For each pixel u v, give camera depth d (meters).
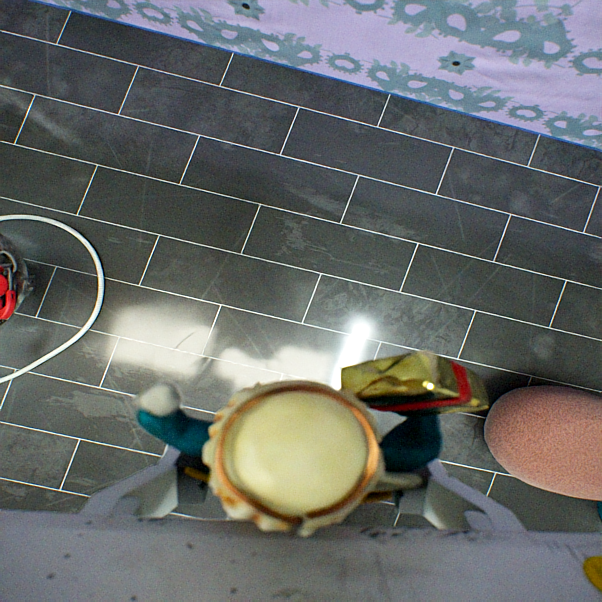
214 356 0.483
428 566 0.078
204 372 0.482
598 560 0.081
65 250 0.473
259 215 0.488
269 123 0.490
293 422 0.063
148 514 0.114
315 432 0.062
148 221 0.480
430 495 0.121
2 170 0.470
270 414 0.064
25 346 0.469
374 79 0.475
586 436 0.413
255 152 0.488
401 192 0.499
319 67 0.476
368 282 0.495
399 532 0.088
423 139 0.501
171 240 0.481
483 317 0.504
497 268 0.506
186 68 0.484
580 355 0.512
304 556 0.080
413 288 0.499
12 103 0.471
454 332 0.502
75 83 0.476
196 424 0.103
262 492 0.059
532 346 0.508
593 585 0.075
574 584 0.075
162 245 0.480
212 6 0.411
